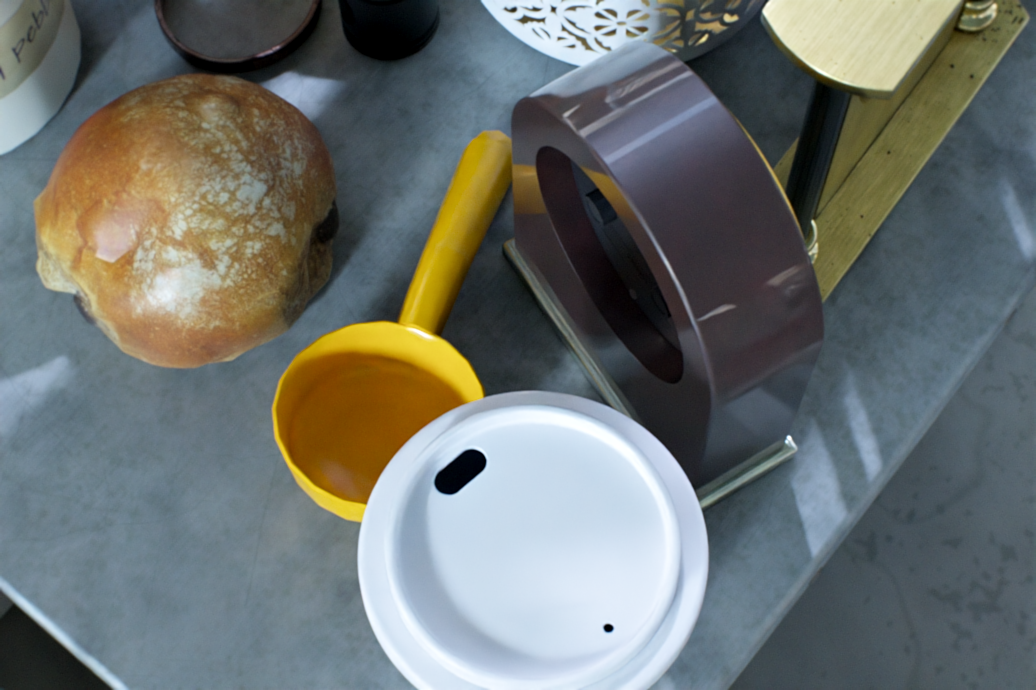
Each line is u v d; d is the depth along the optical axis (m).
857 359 0.624
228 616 0.594
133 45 0.672
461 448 0.492
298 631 0.592
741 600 0.594
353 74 0.666
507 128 0.657
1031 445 1.557
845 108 0.532
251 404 0.620
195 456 0.614
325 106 0.661
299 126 0.612
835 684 1.484
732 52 0.668
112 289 0.590
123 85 0.666
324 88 0.664
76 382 0.624
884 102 0.616
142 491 0.609
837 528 0.602
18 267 0.640
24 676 1.493
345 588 0.597
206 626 0.592
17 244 0.643
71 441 0.616
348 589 0.597
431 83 0.664
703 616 0.592
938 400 0.618
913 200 0.645
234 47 0.671
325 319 0.631
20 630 1.507
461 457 0.519
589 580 0.478
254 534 0.604
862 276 0.635
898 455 0.612
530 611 0.475
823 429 0.615
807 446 0.612
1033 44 0.669
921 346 0.625
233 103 0.600
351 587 0.597
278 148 0.598
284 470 0.612
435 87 0.664
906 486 1.545
